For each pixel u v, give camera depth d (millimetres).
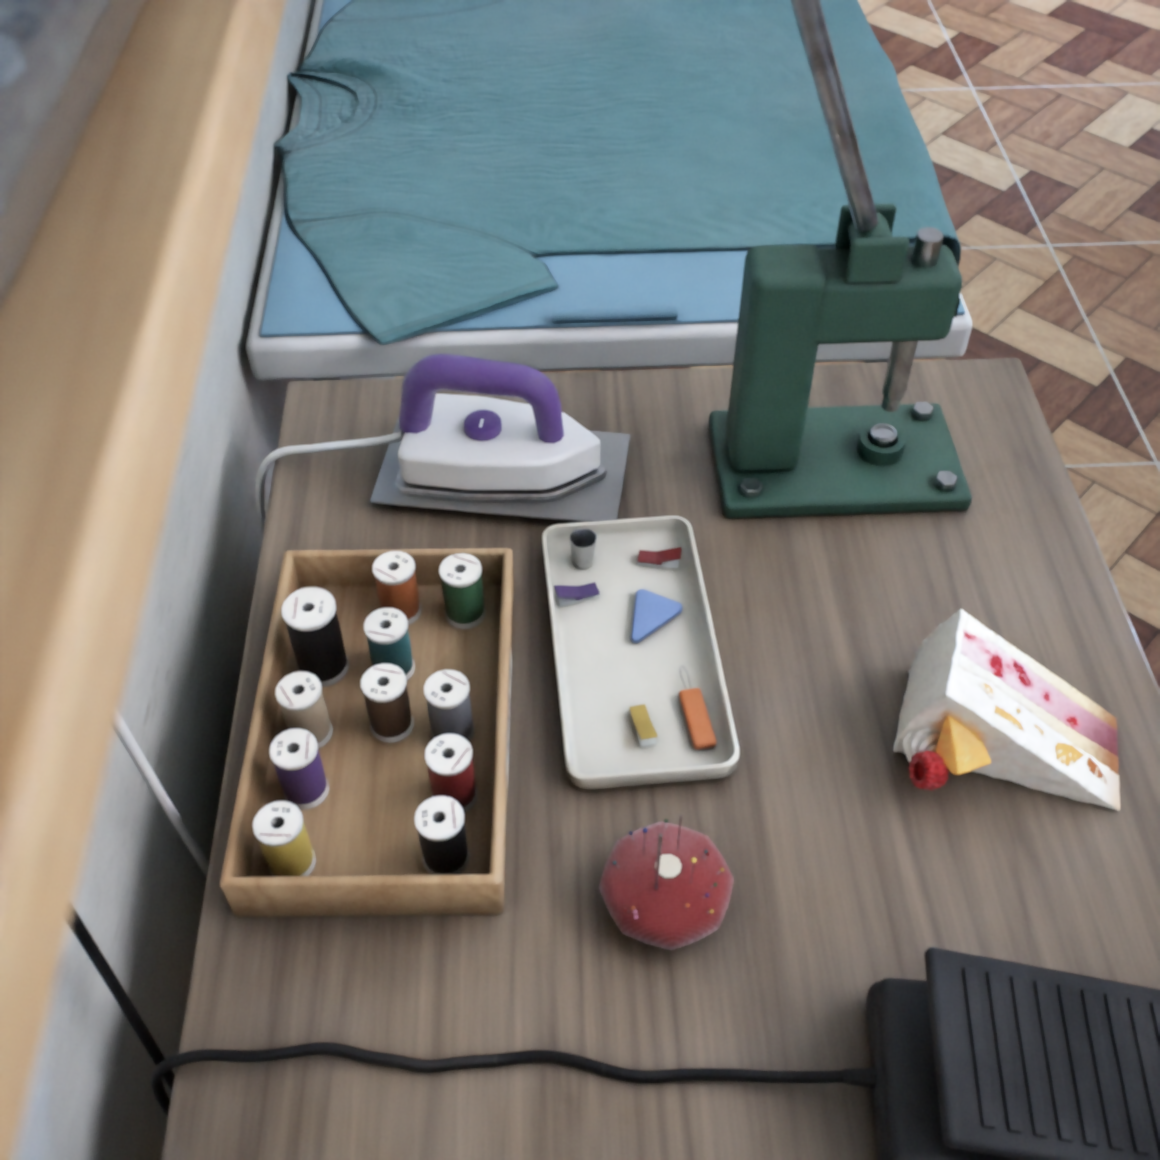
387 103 1245
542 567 845
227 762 747
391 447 907
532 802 727
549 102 1247
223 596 956
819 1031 640
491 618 809
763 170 1165
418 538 863
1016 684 727
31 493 157
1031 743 710
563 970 661
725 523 871
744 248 1090
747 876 696
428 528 869
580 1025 642
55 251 190
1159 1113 570
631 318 1024
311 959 666
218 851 708
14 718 135
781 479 879
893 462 887
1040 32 2920
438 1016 646
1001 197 2476
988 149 2591
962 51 2862
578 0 1391
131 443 166
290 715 719
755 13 1368
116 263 188
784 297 769
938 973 589
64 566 149
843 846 708
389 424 939
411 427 862
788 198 1134
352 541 862
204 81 224
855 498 866
